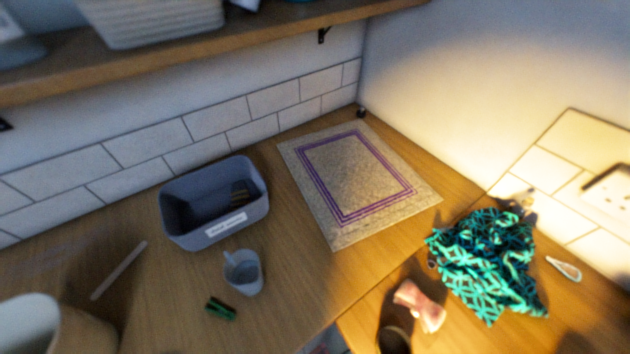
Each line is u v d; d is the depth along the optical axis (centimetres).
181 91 61.4
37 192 56.5
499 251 57.1
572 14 42.4
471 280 52.7
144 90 56.6
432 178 73.6
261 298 51.3
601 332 46.2
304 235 61.3
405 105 82.2
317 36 73.9
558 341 45.3
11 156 50.3
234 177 72.4
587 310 48.7
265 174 76.0
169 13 35.4
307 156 80.7
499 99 57.5
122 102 55.5
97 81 33.0
